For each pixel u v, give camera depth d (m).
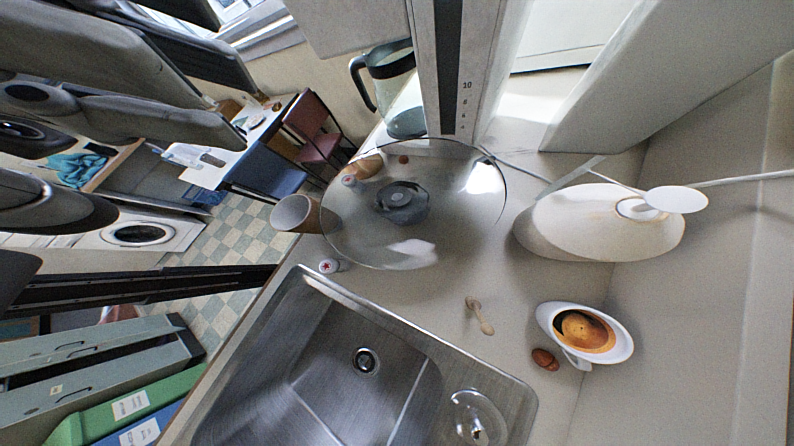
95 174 1.573
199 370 1.335
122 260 2.036
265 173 0.958
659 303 0.148
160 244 1.972
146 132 0.068
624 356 0.141
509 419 0.183
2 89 0.051
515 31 0.179
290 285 0.345
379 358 0.390
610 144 0.232
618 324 0.148
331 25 0.168
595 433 0.148
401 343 0.388
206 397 0.308
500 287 0.232
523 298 0.219
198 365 1.369
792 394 0.092
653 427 0.120
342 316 0.456
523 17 0.183
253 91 0.095
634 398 0.135
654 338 0.140
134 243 1.791
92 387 1.008
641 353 0.144
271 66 1.029
